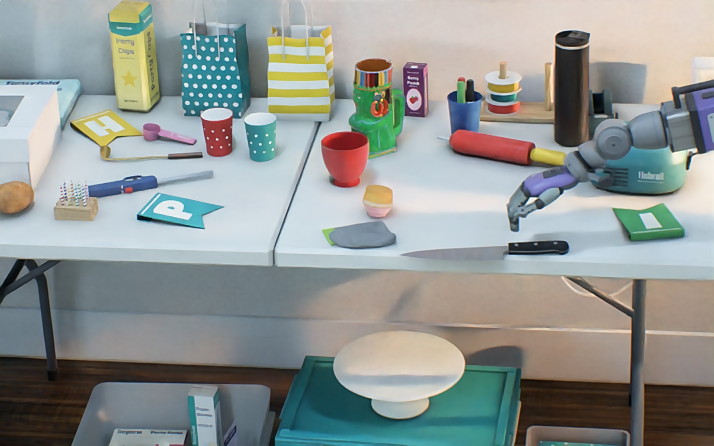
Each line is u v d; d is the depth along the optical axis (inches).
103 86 179.46
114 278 188.12
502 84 166.38
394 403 161.10
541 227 149.11
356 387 157.59
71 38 177.95
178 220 153.27
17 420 182.45
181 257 150.26
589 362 181.93
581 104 160.52
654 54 168.51
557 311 180.95
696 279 143.17
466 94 164.72
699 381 180.69
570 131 161.42
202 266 185.77
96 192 158.29
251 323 186.77
